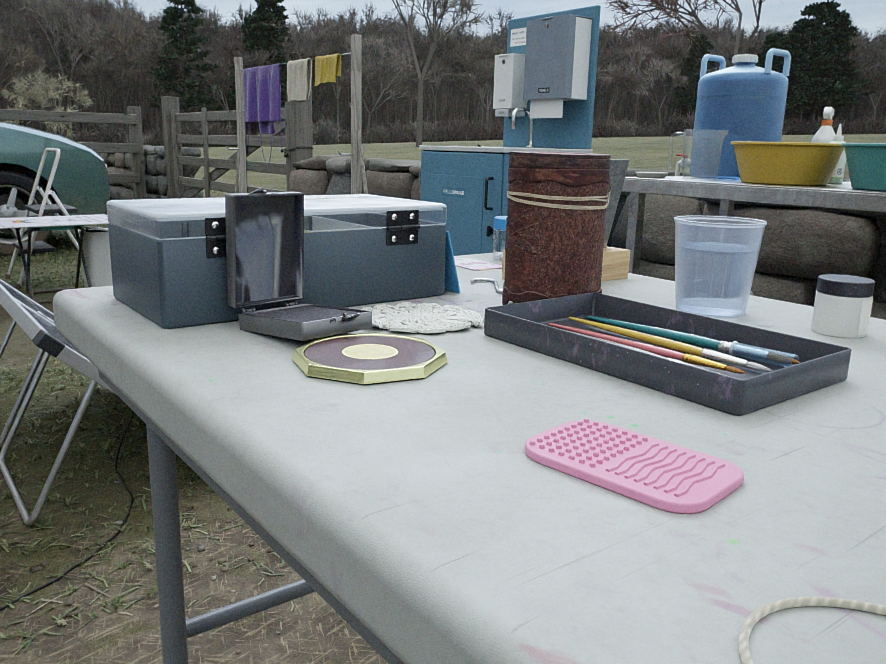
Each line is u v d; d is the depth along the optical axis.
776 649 0.230
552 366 0.521
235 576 1.583
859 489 0.341
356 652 1.356
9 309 1.953
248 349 0.545
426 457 0.365
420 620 0.262
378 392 0.458
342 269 0.679
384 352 0.518
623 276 0.878
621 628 0.238
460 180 3.184
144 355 0.528
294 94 4.703
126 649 1.349
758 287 2.965
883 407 0.452
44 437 2.287
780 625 0.242
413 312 0.660
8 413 2.477
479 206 3.107
